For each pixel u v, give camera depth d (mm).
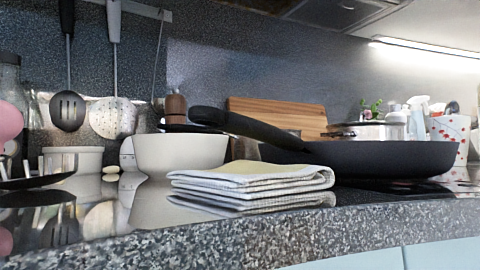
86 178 448
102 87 703
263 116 871
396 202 226
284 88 951
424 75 1282
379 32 1094
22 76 641
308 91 997
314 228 187
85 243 130
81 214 187
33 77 649
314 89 1010
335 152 360
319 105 991
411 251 256
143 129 738
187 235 149
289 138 314
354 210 204
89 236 138
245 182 219
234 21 877
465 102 1396
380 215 214
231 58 865
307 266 207
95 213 188
